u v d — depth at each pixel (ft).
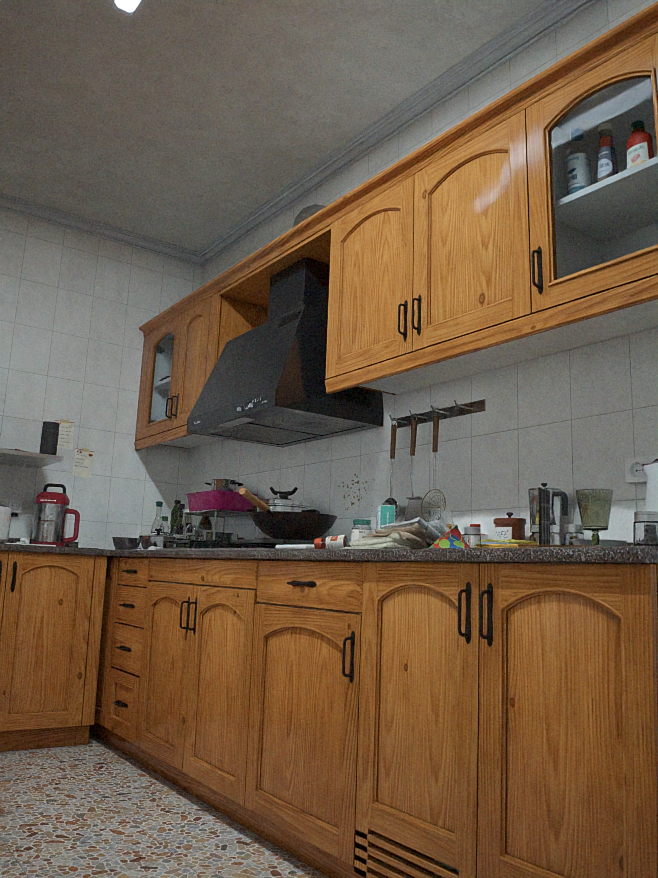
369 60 8.817
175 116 10.082
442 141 7.393
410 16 8.060
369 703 6.010
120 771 9.516
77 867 6.361
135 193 12.254
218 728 7.970
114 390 13.343
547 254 6.155
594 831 4.238
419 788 5.434
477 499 7.892
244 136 10.517
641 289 5.408
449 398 8.462
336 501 9.954
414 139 9.677
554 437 7.183
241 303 11.612
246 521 11.855
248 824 7.585
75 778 9.082
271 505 9.701
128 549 11.749
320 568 6.841
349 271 8.573
